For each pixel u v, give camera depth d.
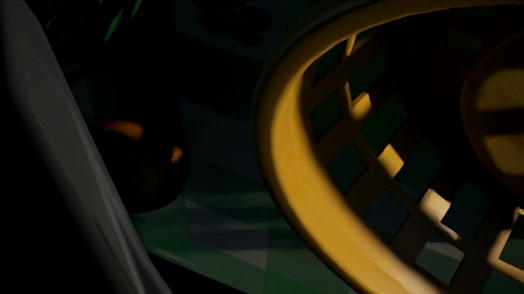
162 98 0.606
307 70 0.398
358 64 0.440
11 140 0.117
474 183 0.510
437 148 0.499
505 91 0.411
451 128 0.500
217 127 0.607
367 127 0.543
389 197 0.592
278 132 0.412
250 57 0.535
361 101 0.459
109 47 0.584
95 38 0.500
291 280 0.743
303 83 0.406
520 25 0.398
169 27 0.543
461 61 0.464
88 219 0.106
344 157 0.577
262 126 0.409
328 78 0.425
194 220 0.727
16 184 0.112
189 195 0.697
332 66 0.425
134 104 0.626
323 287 0.730
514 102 0.415
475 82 0.414
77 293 0.099
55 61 0.149
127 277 0.130
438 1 0.308
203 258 0.776
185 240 0.762
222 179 0.659
